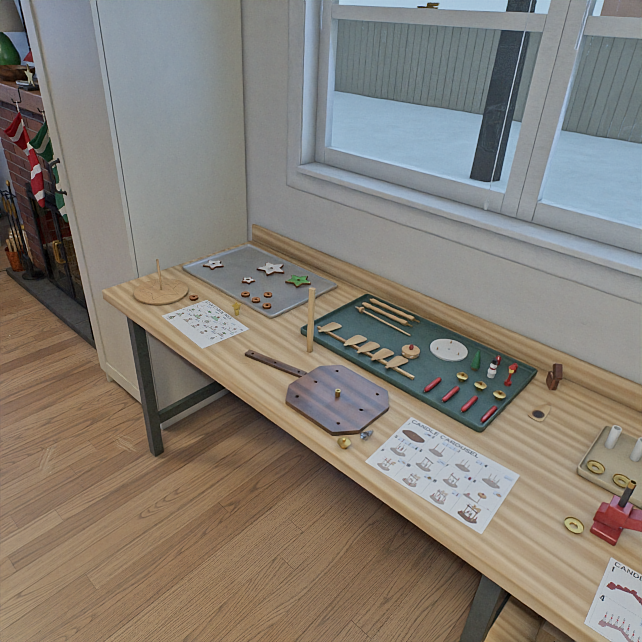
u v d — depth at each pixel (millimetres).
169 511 1956
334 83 1791
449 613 1671
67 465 2125
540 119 1347
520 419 1297
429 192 1649
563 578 932
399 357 1489
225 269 1945
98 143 1742
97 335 2408
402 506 1064
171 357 2197
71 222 2133
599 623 864
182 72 1742
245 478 2109
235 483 2085
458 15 1394
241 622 1616
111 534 1861
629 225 1294
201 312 1674
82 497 1993
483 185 1541
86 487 2034
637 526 970
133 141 1708
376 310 1706
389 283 1770
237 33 1839
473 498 1077
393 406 1318
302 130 1830
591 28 1200
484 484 1111
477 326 1589
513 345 1526
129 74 1615
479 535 1001
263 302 1742
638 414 1335
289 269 1970
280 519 1948
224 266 1967
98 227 1986
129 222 1811
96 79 1585
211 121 1899
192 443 2263
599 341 1376
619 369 1366
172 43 1678
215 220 2090
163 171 1832
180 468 2139
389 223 1713
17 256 3417
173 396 2295
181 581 1722
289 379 1394
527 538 1000
